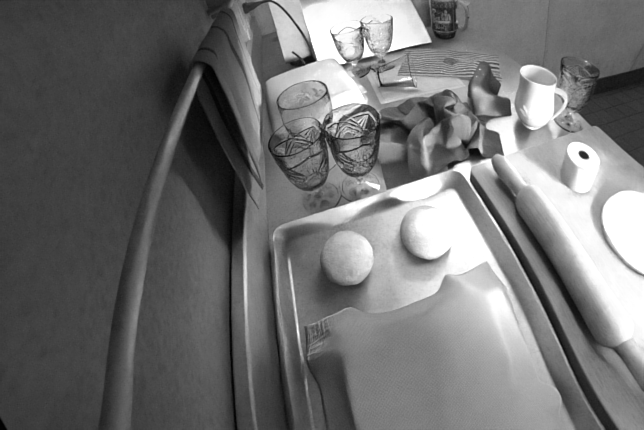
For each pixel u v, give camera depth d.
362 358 0.324
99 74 0.190
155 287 0.218
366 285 0.432
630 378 0.232
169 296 0.234
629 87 1.911
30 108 0.119
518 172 0.465
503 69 0.725
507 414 0.241
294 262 0.485
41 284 0.109
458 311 0.331
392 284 0.424
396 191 0.502
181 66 0.375
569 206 0.397
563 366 0.267
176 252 0.267
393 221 0.493
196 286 0.287
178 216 0.289
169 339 0.213
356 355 0.327
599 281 0.270
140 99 0.255
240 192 0.465
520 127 0.568
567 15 1.463
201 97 0.317
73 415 0.102
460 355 0.305
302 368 0.373
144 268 0.130
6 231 0.097
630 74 1.849
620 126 1.654
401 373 0.311
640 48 1.694
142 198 0.153
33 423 0.086
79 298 0.133
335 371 0.336
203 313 0.283
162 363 0.193
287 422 0.331
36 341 0.097
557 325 0.307
